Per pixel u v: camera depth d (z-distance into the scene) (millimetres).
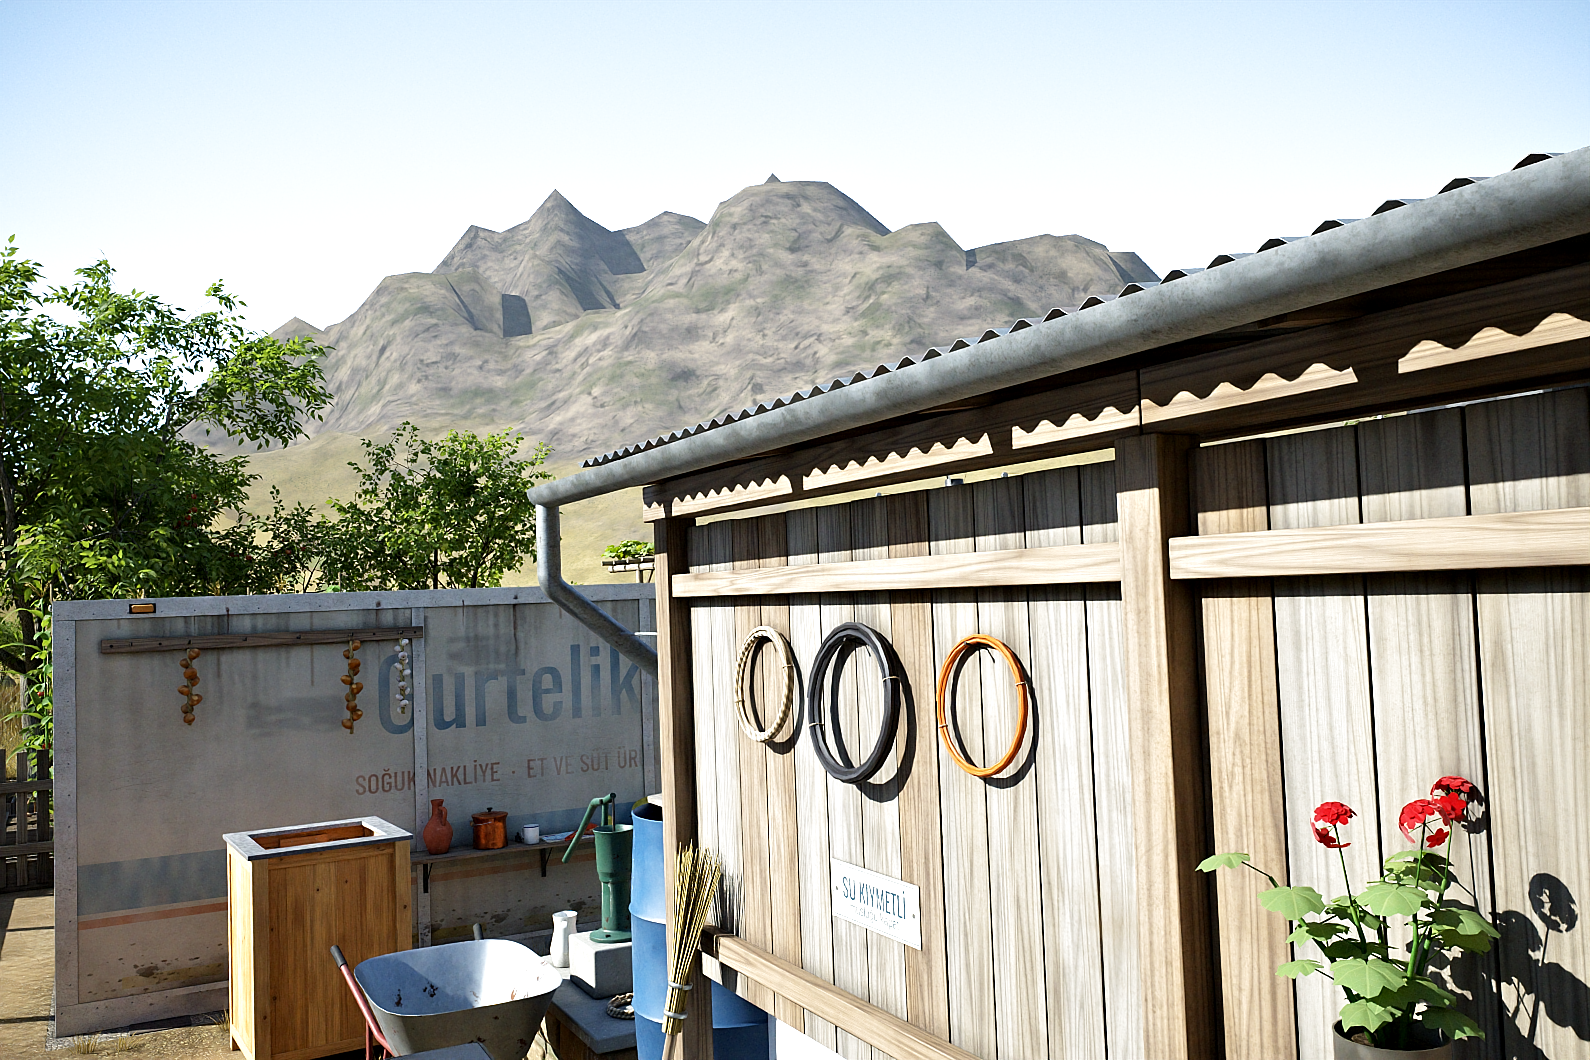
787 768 2982
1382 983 1364
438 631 6696
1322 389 1615
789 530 2964
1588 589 1375
